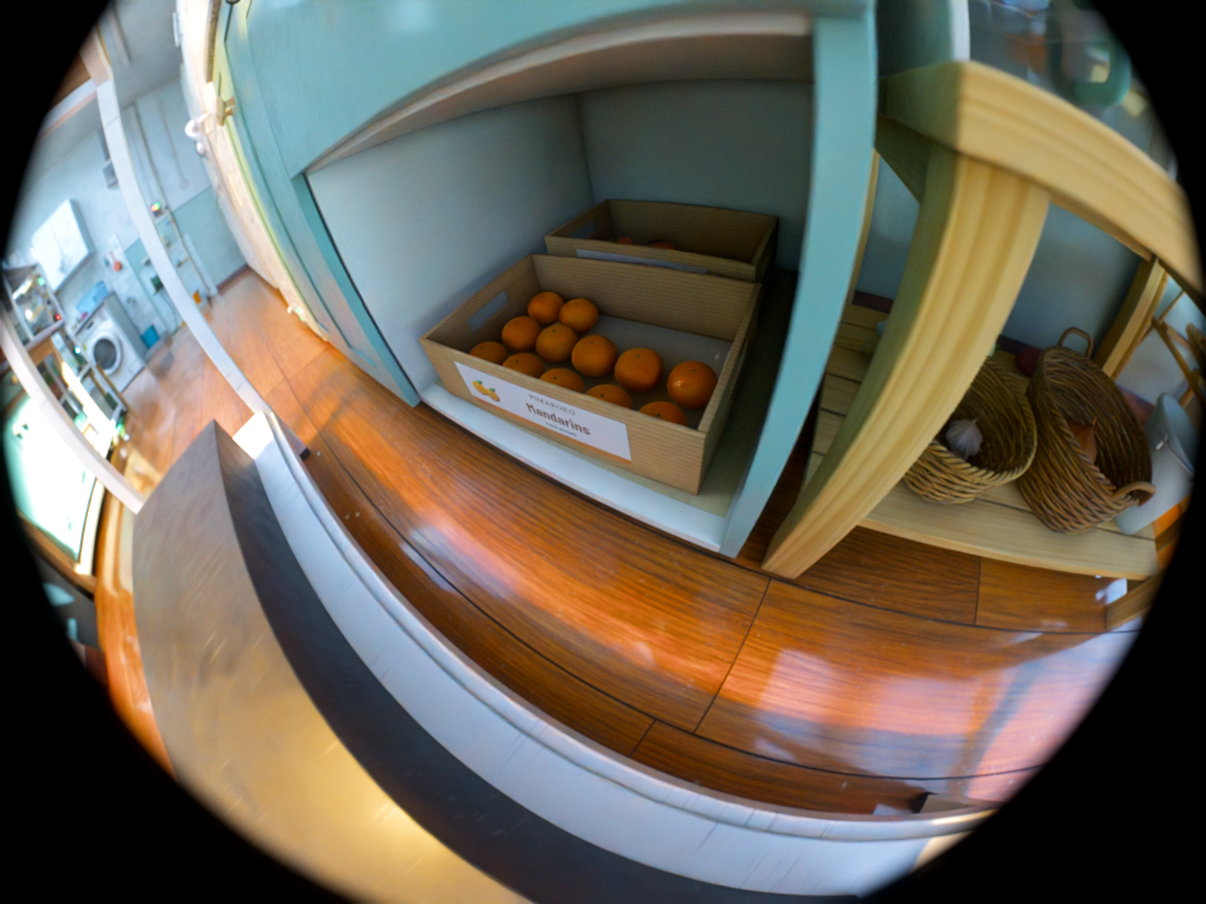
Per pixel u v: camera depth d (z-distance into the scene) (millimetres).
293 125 195
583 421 347
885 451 159
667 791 113
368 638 202
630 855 65
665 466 327
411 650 198
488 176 519
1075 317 269
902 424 143
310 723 79
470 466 520
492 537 426
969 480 193
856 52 57
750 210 607
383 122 172
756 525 387
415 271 462
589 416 335
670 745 206
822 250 102
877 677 200
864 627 251
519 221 608
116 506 396
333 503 478
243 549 170
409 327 477
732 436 384
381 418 627
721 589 336
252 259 1677
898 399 138
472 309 506
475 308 511
